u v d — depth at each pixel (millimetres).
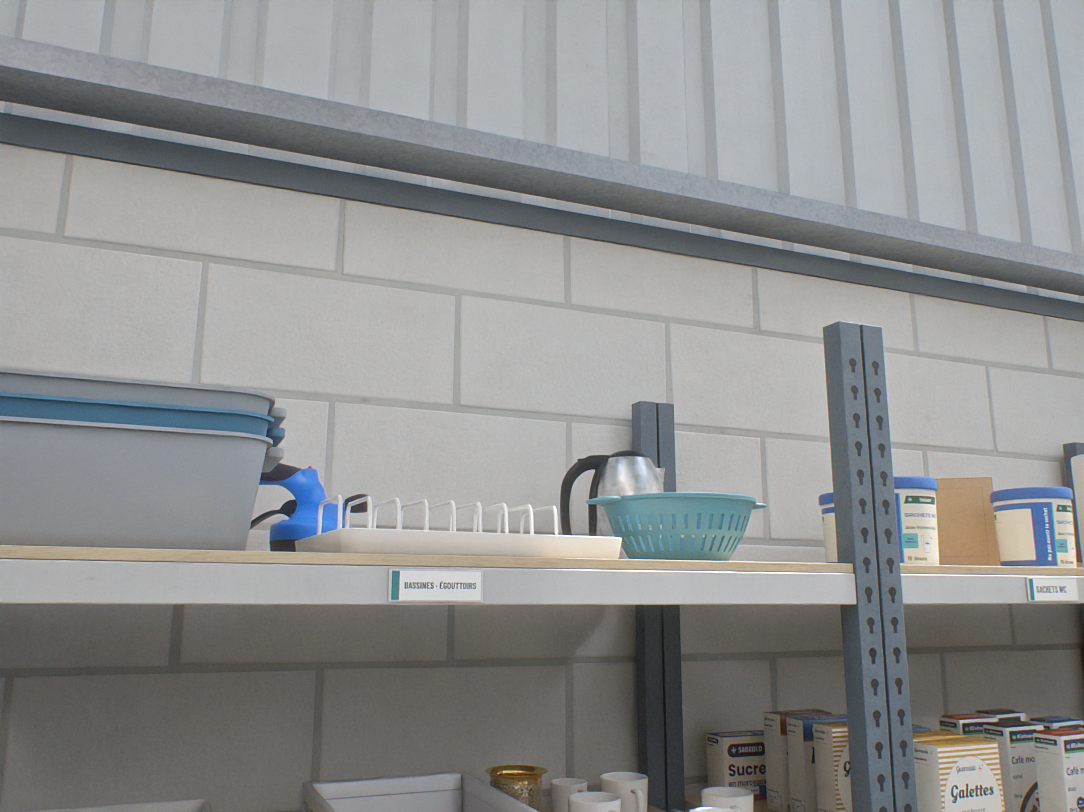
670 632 1700
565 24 2001
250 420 1011
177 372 1507
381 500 1596
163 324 1513
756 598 1126
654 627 1690
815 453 1980
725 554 1275
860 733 1158
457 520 1643
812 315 2050
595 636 1703
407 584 961
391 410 1635
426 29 1865
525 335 1765
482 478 1676
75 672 1370
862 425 1240
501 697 1613
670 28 2114
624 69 2068
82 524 933
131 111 1509
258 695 1461
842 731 1429
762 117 2200
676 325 1904
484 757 1581
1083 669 2170
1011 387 2253
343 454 1586
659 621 1696
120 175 1530
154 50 1642
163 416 972
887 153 2310
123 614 1409
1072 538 1437
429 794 1336
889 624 1195
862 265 2131
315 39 1767
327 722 1493
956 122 2462
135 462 956
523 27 1966
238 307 1565
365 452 1602
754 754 1661
